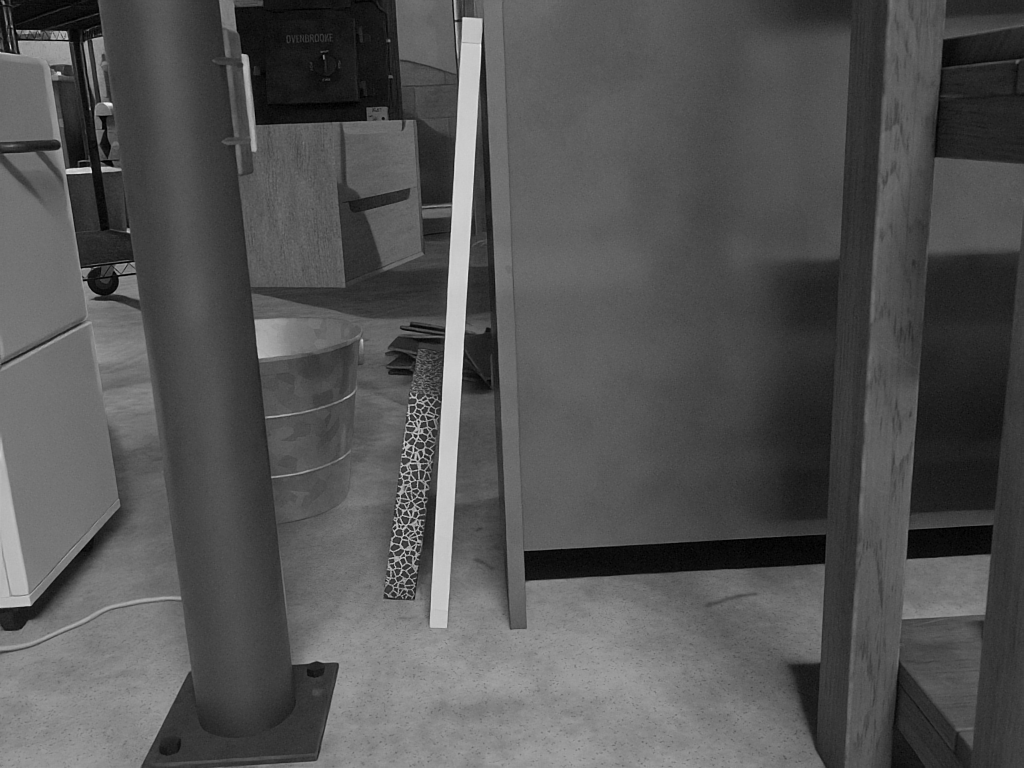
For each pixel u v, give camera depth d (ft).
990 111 1.882
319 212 10.625
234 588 2.716
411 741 2.825
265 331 4.917
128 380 7.091
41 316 3.607
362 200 13.206
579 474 3.288
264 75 13.659
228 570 2.700
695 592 3.634
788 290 3.160
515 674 3.144
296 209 10.683
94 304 10.336
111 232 10.443
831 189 3.083
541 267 3.102
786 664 3.140
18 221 3.461
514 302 3.126
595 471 3.288
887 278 2.168
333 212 10.584
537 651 3.275
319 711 2.942
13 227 3.421
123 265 13.318
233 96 2.670
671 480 3.310
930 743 2.278
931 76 2.060
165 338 2.533
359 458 5.239
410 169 12.691
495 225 3.054
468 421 5.808
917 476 3.350
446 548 3.366
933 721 2.257
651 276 3.126
